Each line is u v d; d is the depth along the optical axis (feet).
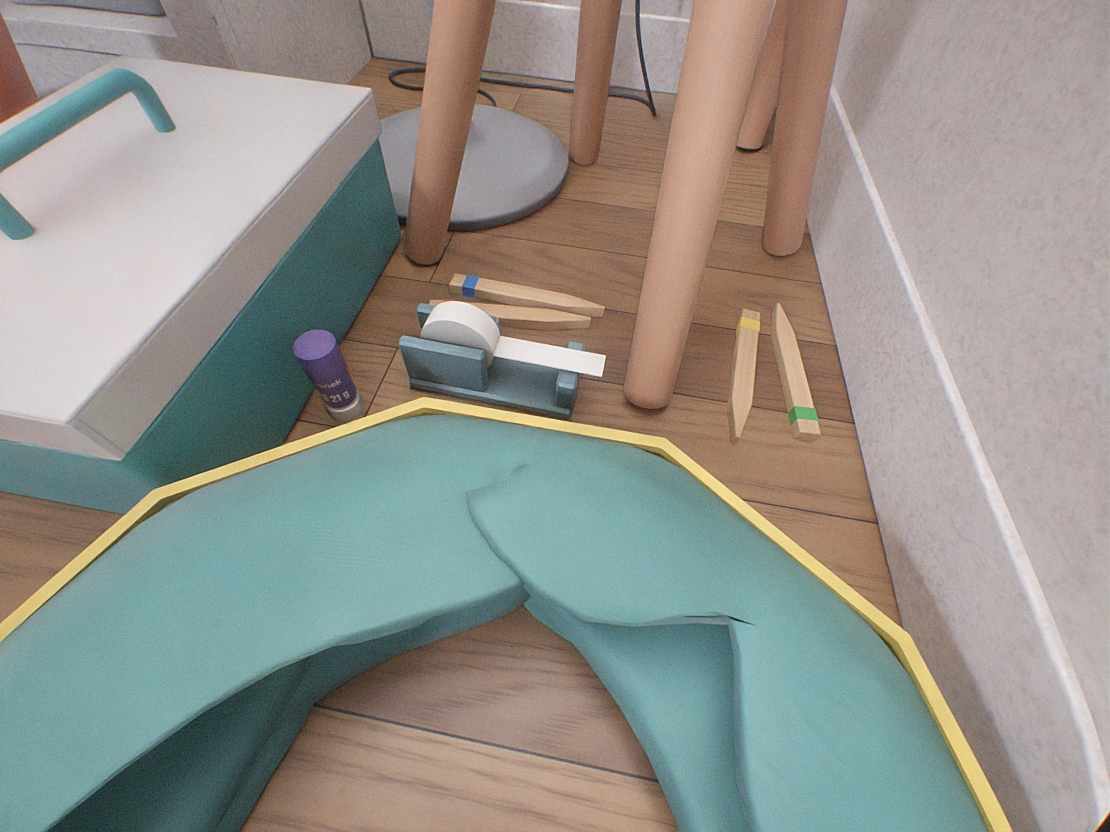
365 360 1.277
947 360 0.969
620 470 0.820
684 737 0.735
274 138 1.063
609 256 1.565
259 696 0.779
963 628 0.796
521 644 0.897
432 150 1.191
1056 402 0.736
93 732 0.536
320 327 1.181
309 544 0.704
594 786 0.779
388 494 0.772
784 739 0.619
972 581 0.794
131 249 0.829
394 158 1.691
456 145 1.191
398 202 1.586
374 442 0.843
